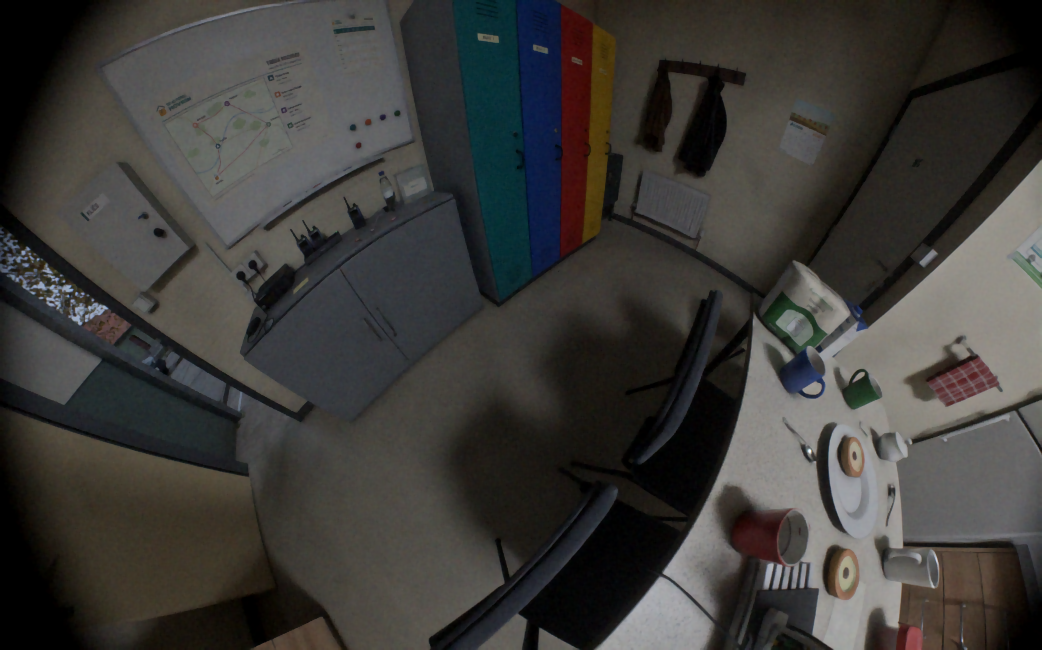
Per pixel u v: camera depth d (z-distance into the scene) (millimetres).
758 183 985
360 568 454
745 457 244
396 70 431
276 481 588
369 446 893
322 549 447
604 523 414
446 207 859
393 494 754
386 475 810
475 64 405
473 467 891
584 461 910
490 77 480
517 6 270
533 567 163
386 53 338
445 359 1253
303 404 905
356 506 666
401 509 713
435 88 503
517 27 350
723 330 1335
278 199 408
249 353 356
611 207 2141
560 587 305
